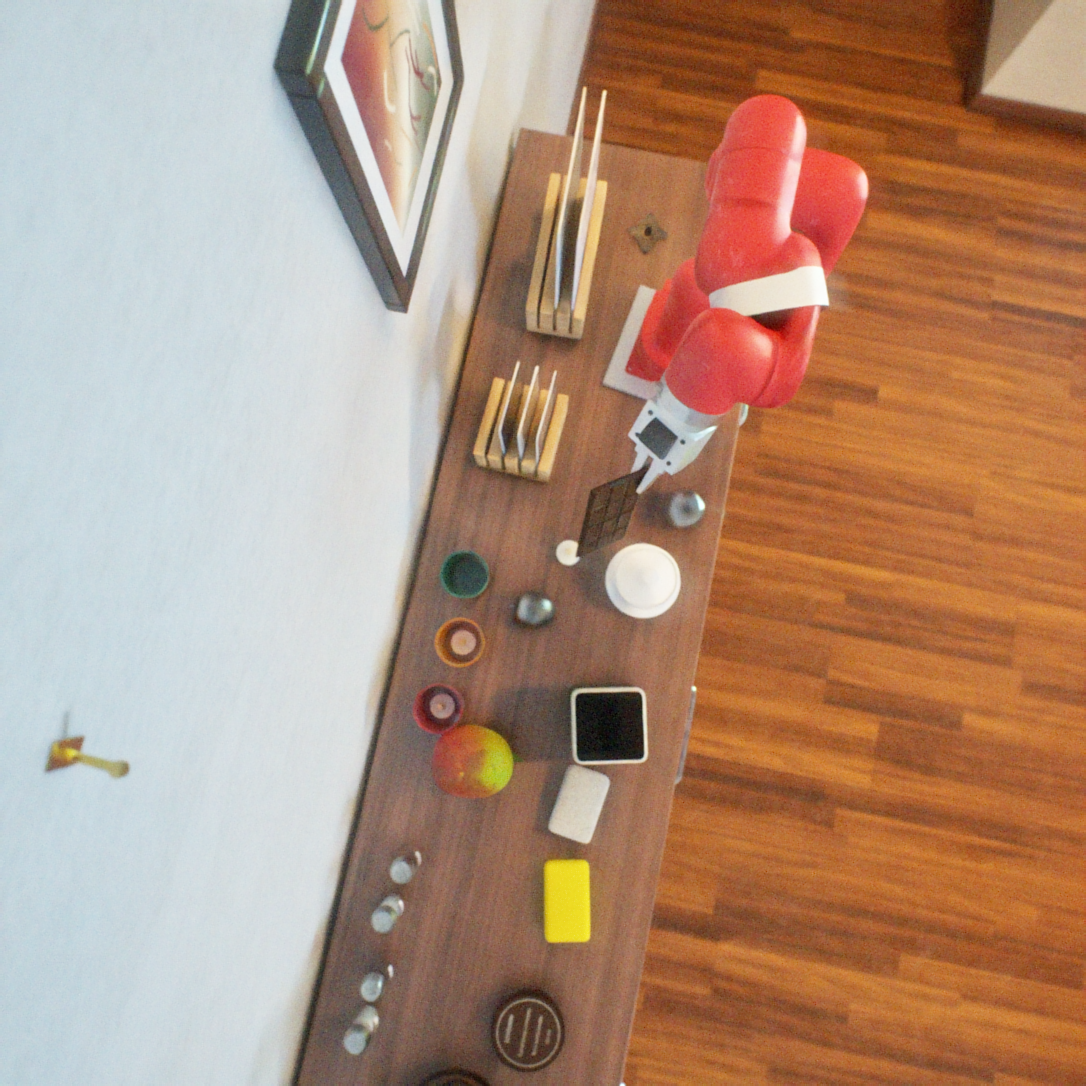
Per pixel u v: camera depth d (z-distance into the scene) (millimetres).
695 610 1266
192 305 450
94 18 327
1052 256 2322
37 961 430
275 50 484
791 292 760
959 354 2277
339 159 570
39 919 423
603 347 1326
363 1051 1100
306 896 1027
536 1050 1137
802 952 2044
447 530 1279
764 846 2079
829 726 2125
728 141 779
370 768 1291
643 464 907
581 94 2377
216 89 428
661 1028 2014
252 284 518
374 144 648
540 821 1218
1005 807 2101
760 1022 2019
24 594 357
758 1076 2001
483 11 994
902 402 2254
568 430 1305
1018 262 2318
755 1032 2015
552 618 1221
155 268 406
